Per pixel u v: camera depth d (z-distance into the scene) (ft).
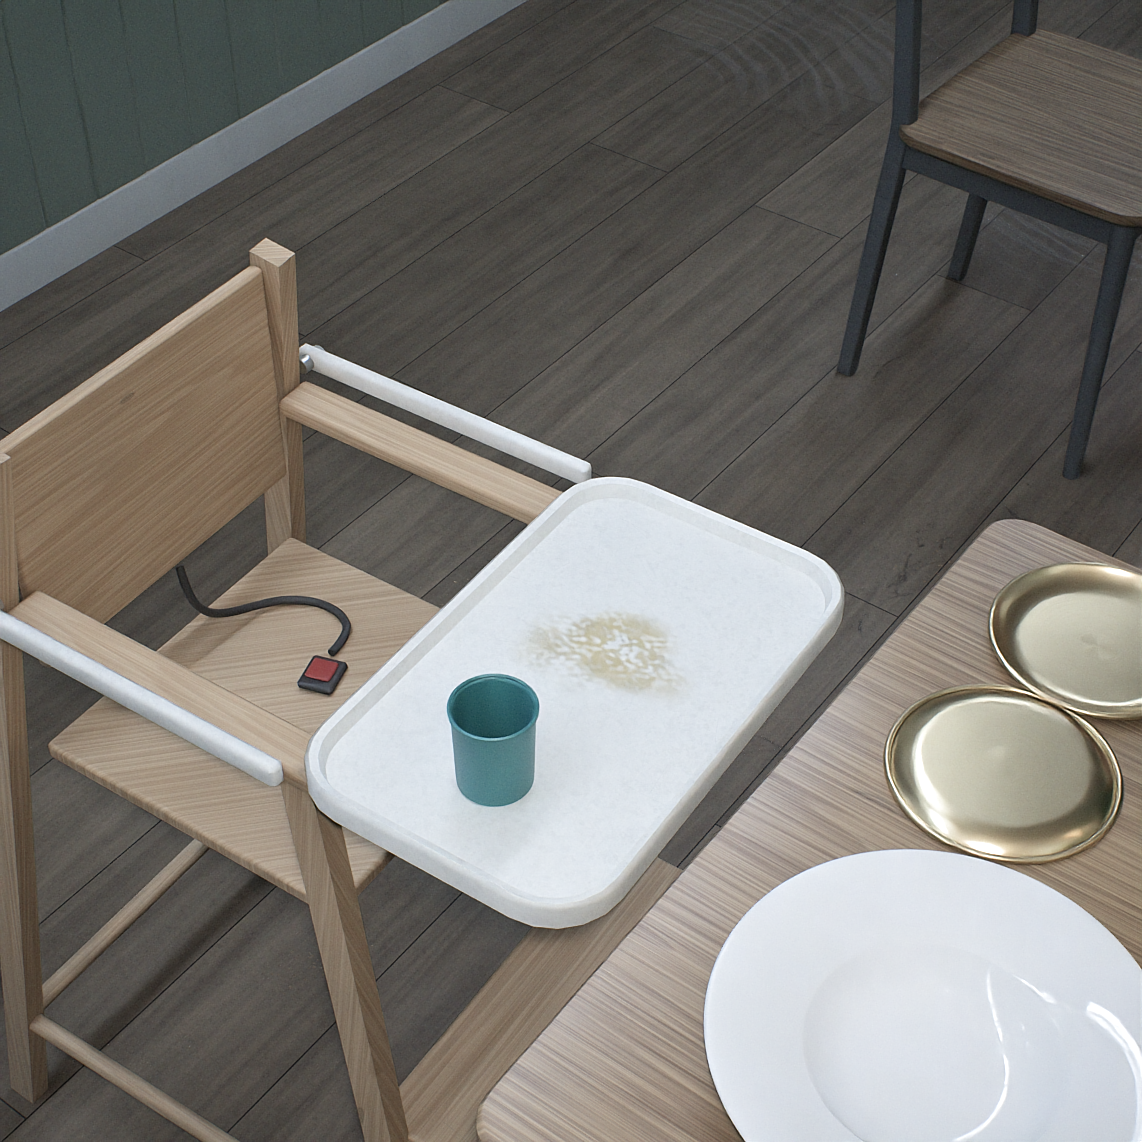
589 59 12.211
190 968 6.975
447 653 4.740
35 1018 6.235
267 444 5.637
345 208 10.856
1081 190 8.225
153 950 7.033
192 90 10.570
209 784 5.262
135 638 8.250
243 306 5.279
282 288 5.322
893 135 8.709
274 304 5.372
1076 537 8.798
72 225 10.239
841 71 12.121
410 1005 6.865
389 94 11.847
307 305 10.135
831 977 3.874
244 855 5.083
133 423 5.066
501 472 5.338
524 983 5.692
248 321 5.325
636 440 9.303
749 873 4.220
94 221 10.361
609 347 9.876
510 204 10.904
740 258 10.509
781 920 3.907
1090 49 9.192
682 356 9.823
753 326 10.028
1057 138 8.555
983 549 5.030
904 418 9.452
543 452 5.293
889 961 3.932
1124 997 3.775
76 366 9.713
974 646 4.759
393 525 8.818
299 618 5.756
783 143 11.443
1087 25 12.625
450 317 10.064
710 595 4.906
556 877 4.222
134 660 4.775
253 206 10.864
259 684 5.549
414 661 4.704
